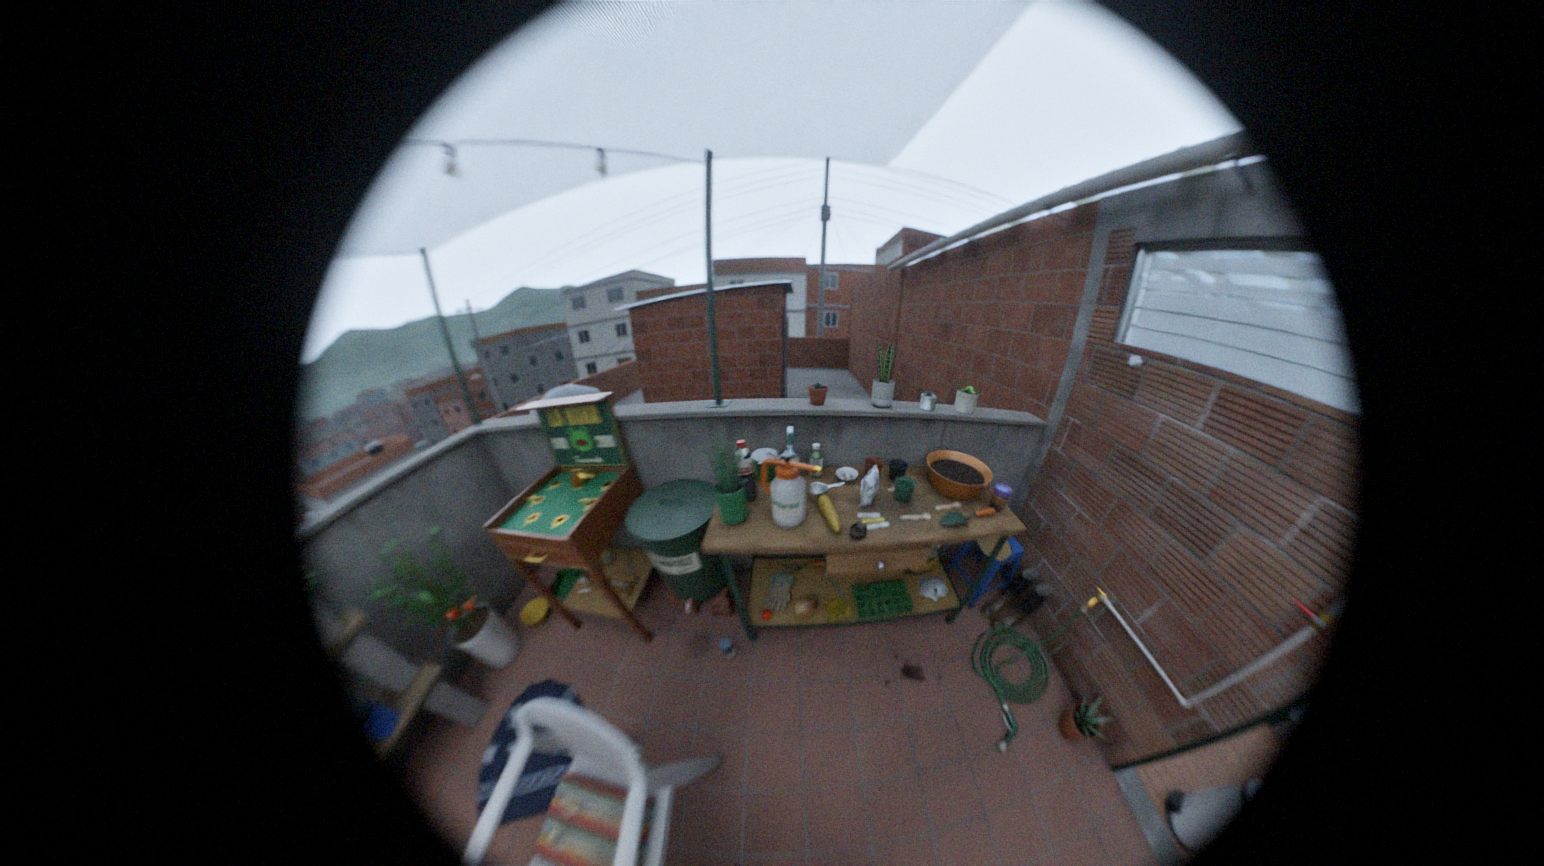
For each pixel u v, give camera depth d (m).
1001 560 1.383
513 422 1.107
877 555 1.024
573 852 0.233
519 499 0.941
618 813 0.358
